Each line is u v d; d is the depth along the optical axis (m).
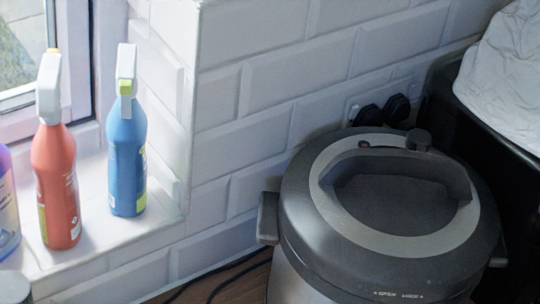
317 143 1.124
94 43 1.123
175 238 1.180
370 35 1.178
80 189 1.172
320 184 1.047
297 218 1.015
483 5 1.323
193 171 1.112
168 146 1.134
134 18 1.096
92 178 1.193
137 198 1.121
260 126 1.146
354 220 1.005
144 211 1.159
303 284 1.041
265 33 1.034
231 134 1.116
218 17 0.965
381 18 1.177
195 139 1.079
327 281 0.998
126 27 1.122
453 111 1.188
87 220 1.130
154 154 1.192
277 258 1.106
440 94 1.200
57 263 1.064
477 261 1.004
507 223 1.169
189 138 1.068
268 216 1.086
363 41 1.177
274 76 1.098
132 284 1.181
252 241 1.317
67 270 1.068
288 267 1.063
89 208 1.147
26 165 1.158
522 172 1.114
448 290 0.987
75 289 1.109
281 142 1.201
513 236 1.168
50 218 1.036
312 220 1.008
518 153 1.113
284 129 1.186
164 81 1.076
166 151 1.145
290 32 1.064
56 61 0.955
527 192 1.118
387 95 1.286
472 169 1.134
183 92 1.050
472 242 1.015
